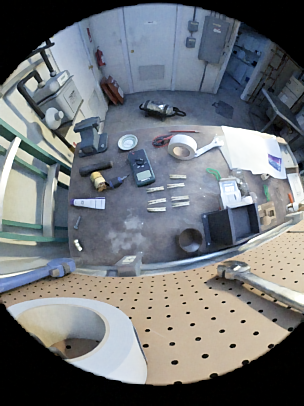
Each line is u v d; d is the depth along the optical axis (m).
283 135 1.668
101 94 1.462
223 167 0.543
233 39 0.631
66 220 0.763
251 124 1.830
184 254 0.441
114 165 0.539
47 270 0.167
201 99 1.953
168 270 0.338
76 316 0.060
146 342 0.060
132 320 0.098
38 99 0.330
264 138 0.622
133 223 0.472
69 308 0.061
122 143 0.560
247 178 0.531
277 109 0.963
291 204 0.448
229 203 0.379
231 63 2.184
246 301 0.090
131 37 0.788
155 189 0.497
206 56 1.111
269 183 0.527
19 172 0.355
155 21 0.516
